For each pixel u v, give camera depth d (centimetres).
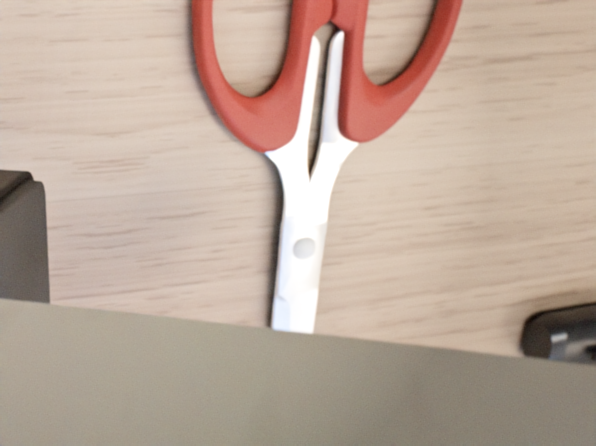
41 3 16.7
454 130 20.2
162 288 20.2
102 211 19.0
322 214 19.9
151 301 20.3
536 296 23.0
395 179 20.4
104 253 19.4
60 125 17.9
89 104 17.8
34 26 16.9
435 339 22.9
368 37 18.6
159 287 20.2
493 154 20.7
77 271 19.5
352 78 18.2
